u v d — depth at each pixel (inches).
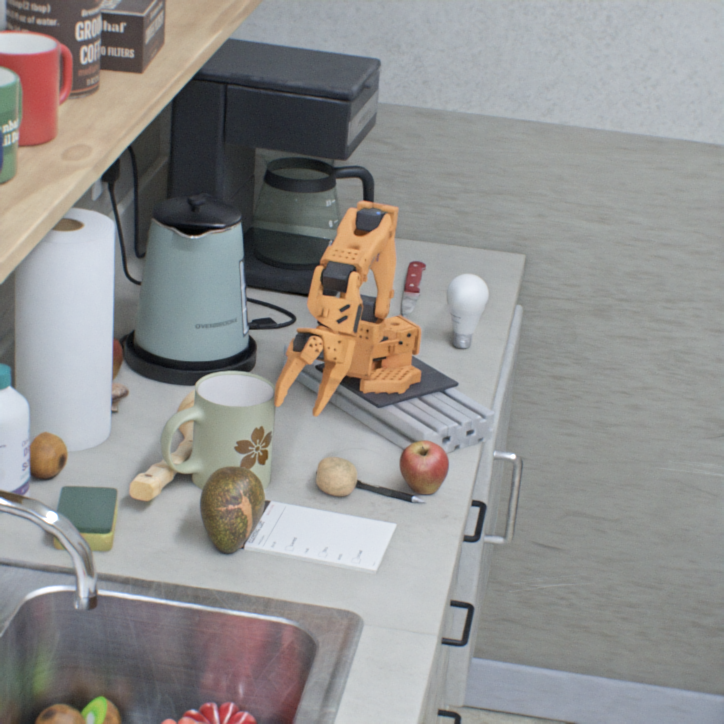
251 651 78.08
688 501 124.07
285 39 115.40
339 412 95.66
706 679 129.55
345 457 91.18
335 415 95.31
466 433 93.20
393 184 118.18
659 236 116.75
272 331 104.36
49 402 88.29
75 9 76.61
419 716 72.14
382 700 72.79
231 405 88.65
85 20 77.16
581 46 112.58
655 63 112.27
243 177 111.74
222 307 96.55
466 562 105.11
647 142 114.37
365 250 87.44
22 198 67.04
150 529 83.42
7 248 62.57
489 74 114.22
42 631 78.64
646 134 114.18
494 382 100.43
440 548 83.84
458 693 108.86
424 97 115.49
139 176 115.51
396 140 116.94
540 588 128.68
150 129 116.63
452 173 117.24
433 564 82.52
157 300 96.41
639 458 123.35
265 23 115.18
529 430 123.80
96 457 89.23
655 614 128.06
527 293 119.78
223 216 95.86
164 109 118.59
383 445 92.66
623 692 130.35
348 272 85.71
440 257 116.74
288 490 87.69
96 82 79.10
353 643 76.00
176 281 95.53
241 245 96.98
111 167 105.25
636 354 120.30
